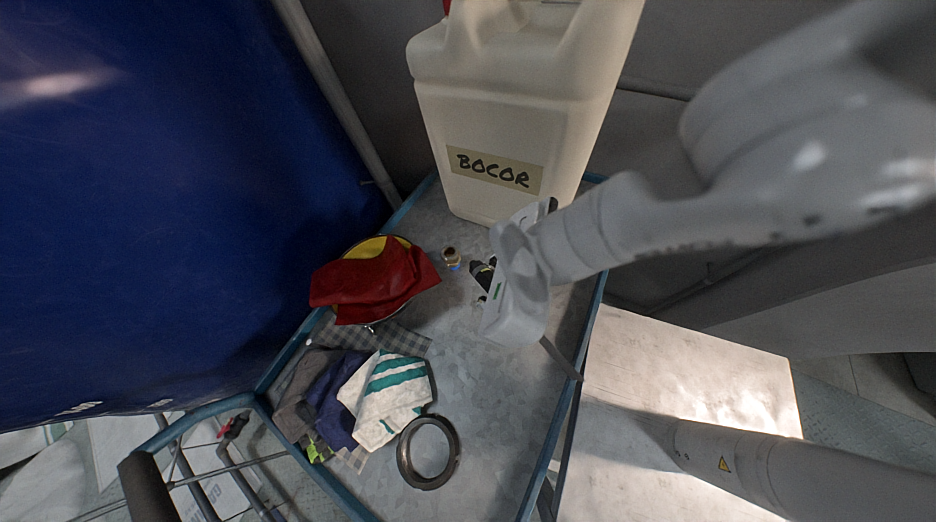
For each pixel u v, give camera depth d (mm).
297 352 441
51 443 1088
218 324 430
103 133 221
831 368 903
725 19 326
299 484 923
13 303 222
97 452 1039
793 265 503
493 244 198
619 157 625
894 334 406
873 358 896
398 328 445
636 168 624
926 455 733
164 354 377
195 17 263
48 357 265
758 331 619
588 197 169
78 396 326
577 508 338
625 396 411
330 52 792
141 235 280
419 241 551
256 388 388
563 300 439
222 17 291
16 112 181
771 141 81
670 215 116
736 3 306
